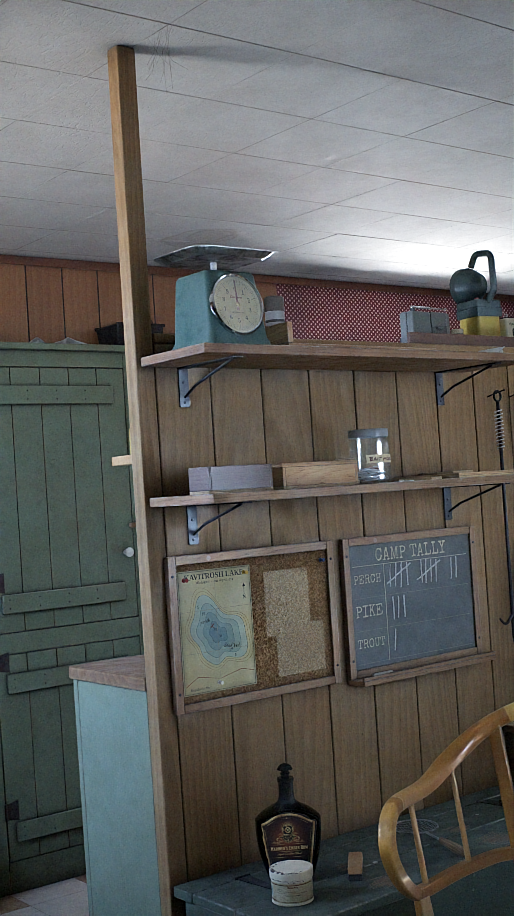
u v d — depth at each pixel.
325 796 2.584
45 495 3.846
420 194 3.785
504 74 2.692
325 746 2.592
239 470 2.286
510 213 4.139
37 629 3.814
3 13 2.177
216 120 2.899
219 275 2.285
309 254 4.648
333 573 2.613
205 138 3.040
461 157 3.375
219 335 2.255
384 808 1.923
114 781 2.481
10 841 3.695
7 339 4.267
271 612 2.507
